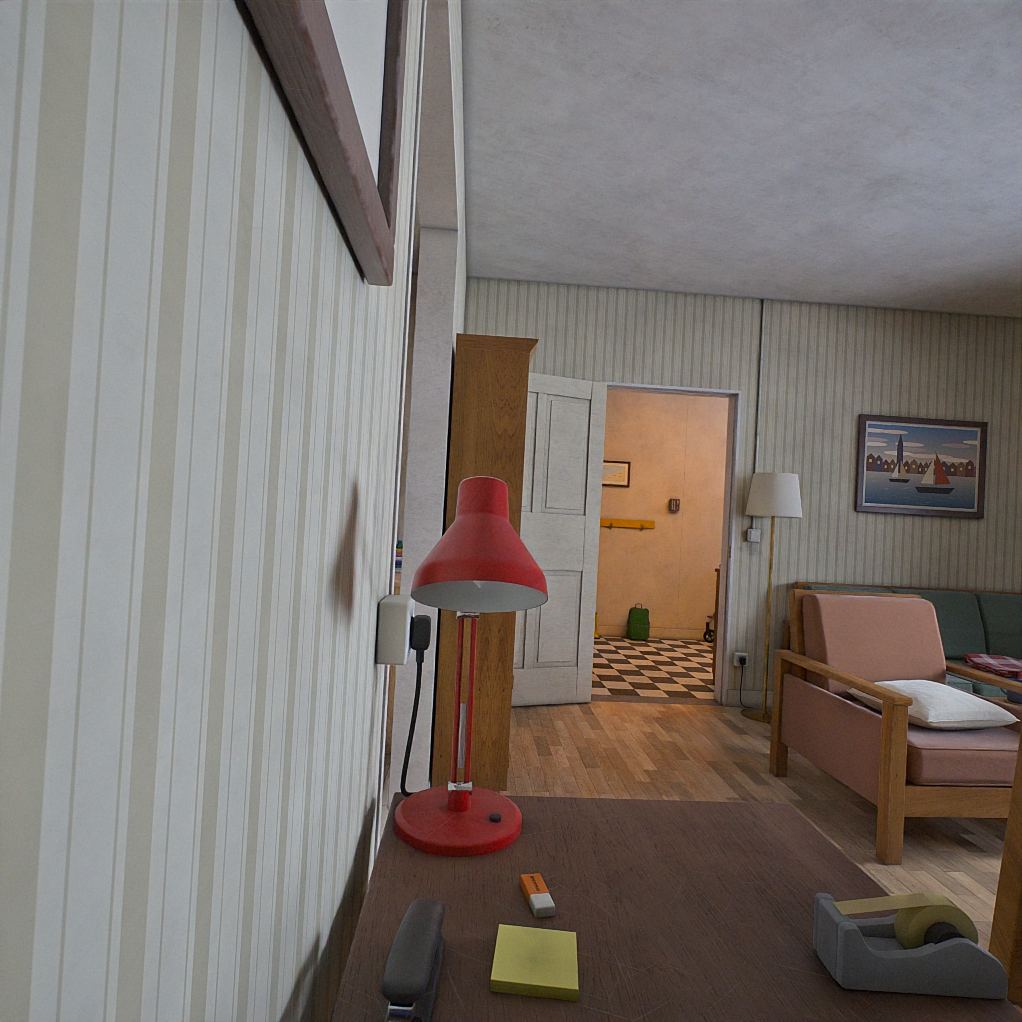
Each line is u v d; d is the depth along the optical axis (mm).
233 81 282
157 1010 256
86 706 197
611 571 6647
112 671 210
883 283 3891
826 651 2844
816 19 1936
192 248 251
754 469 4236
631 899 689
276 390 365
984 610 4069
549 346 4168
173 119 230
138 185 210
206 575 281
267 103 325
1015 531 4335
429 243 2491
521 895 686
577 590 4075
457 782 841
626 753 3225
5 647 160
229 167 282
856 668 2839
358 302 592
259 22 289
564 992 539
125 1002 230
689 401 6717
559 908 666
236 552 316
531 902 661
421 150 1966
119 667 214
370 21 506
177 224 238
